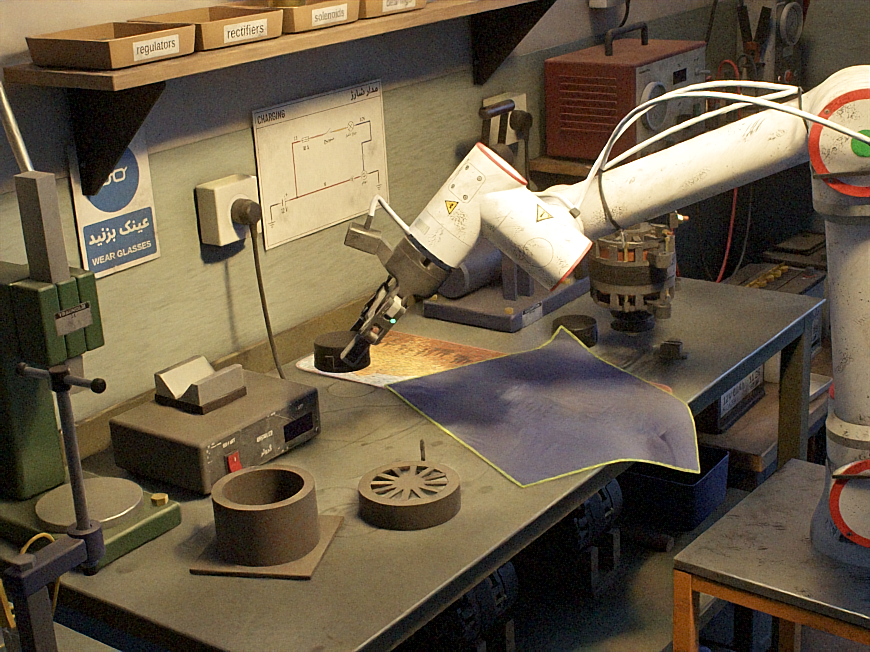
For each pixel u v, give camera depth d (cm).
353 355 166.4
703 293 229.7
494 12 232.7
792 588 168.1
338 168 212.7
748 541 179.9
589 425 179.0
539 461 169.8
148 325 186.3
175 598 143.2
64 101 169.3
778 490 193.4
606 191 168.5
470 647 186.5
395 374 200.9
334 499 163.3
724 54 320.2
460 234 162.8
